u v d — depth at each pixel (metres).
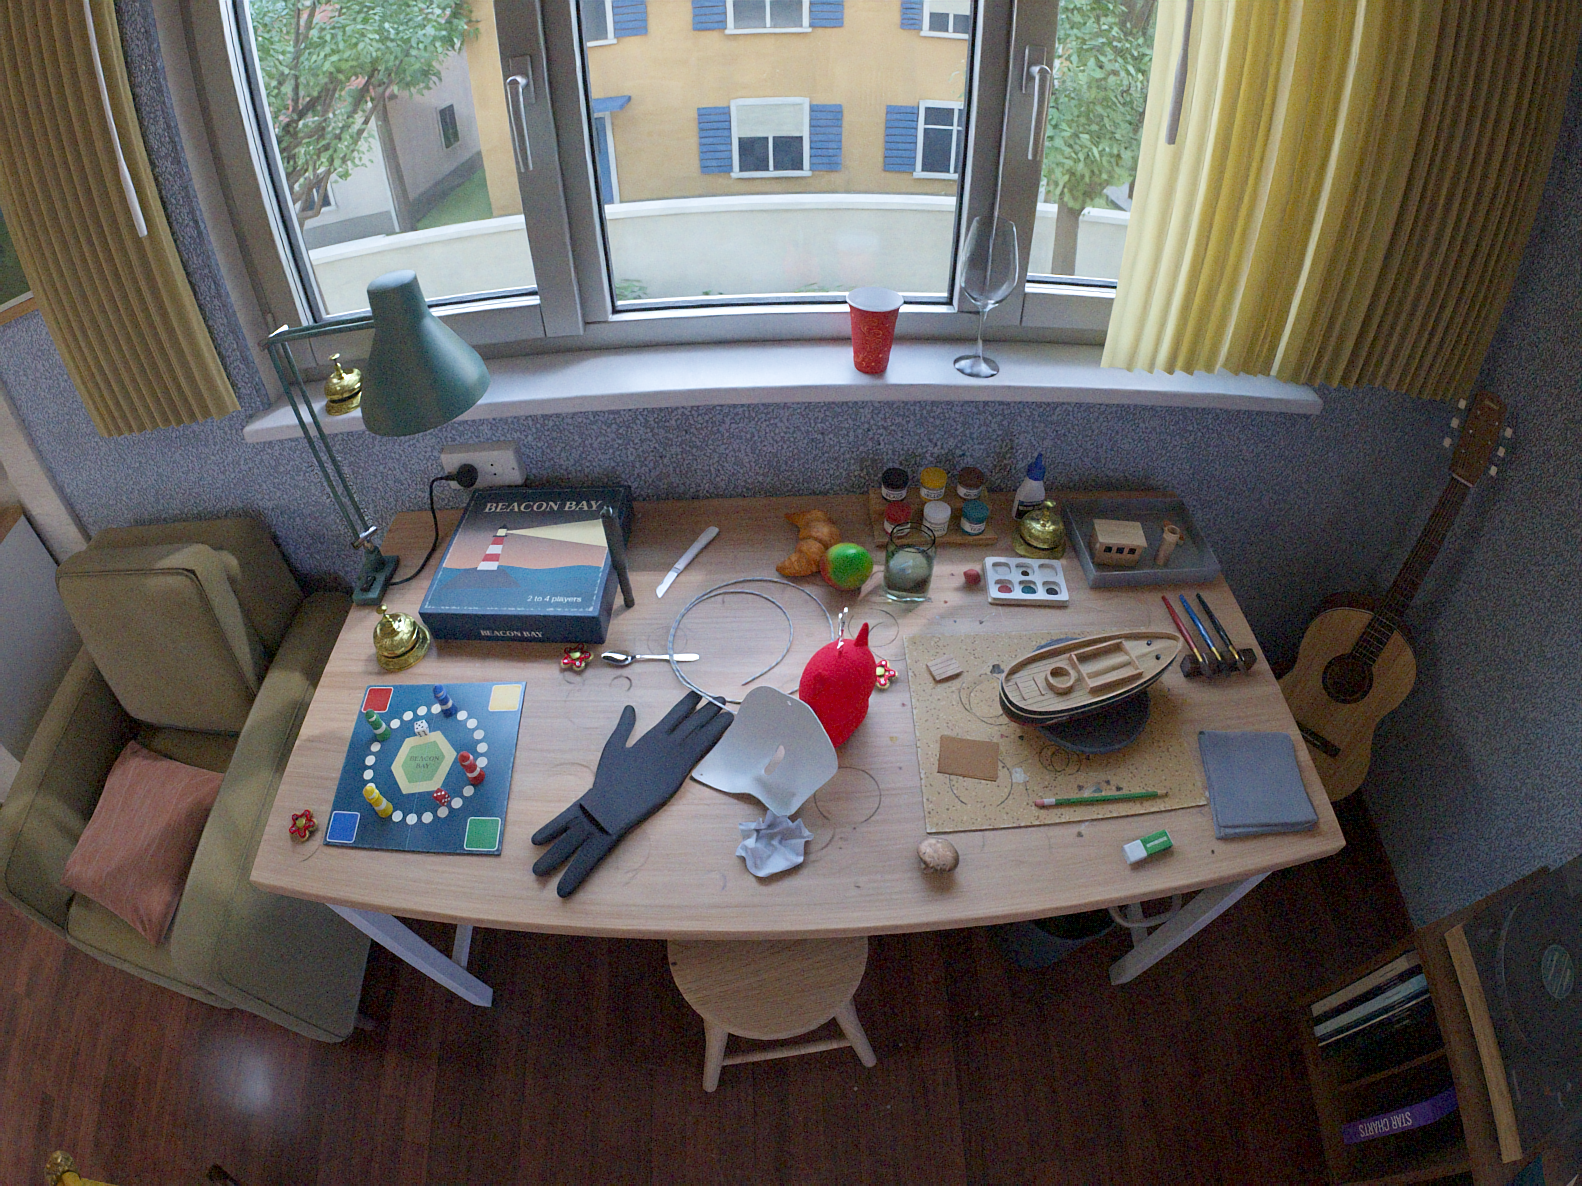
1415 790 1.252
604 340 1.104
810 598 1.047
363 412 0.653
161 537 1.087
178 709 1.110
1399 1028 0.777
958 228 1.023
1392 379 0.998
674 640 0.993
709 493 1.226
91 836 0.908
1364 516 1.306
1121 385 1.040
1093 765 0.836
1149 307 0.927
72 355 0.855
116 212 0.697
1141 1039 1.168
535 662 0.963
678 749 0.847
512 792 0.819
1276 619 1.531
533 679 0.943
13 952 1.027
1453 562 1.178
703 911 0.722
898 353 1.092
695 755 0.842
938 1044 1.207
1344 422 1.136
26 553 1.130
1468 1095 0.554
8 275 0.752
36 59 0.489
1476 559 1.105
